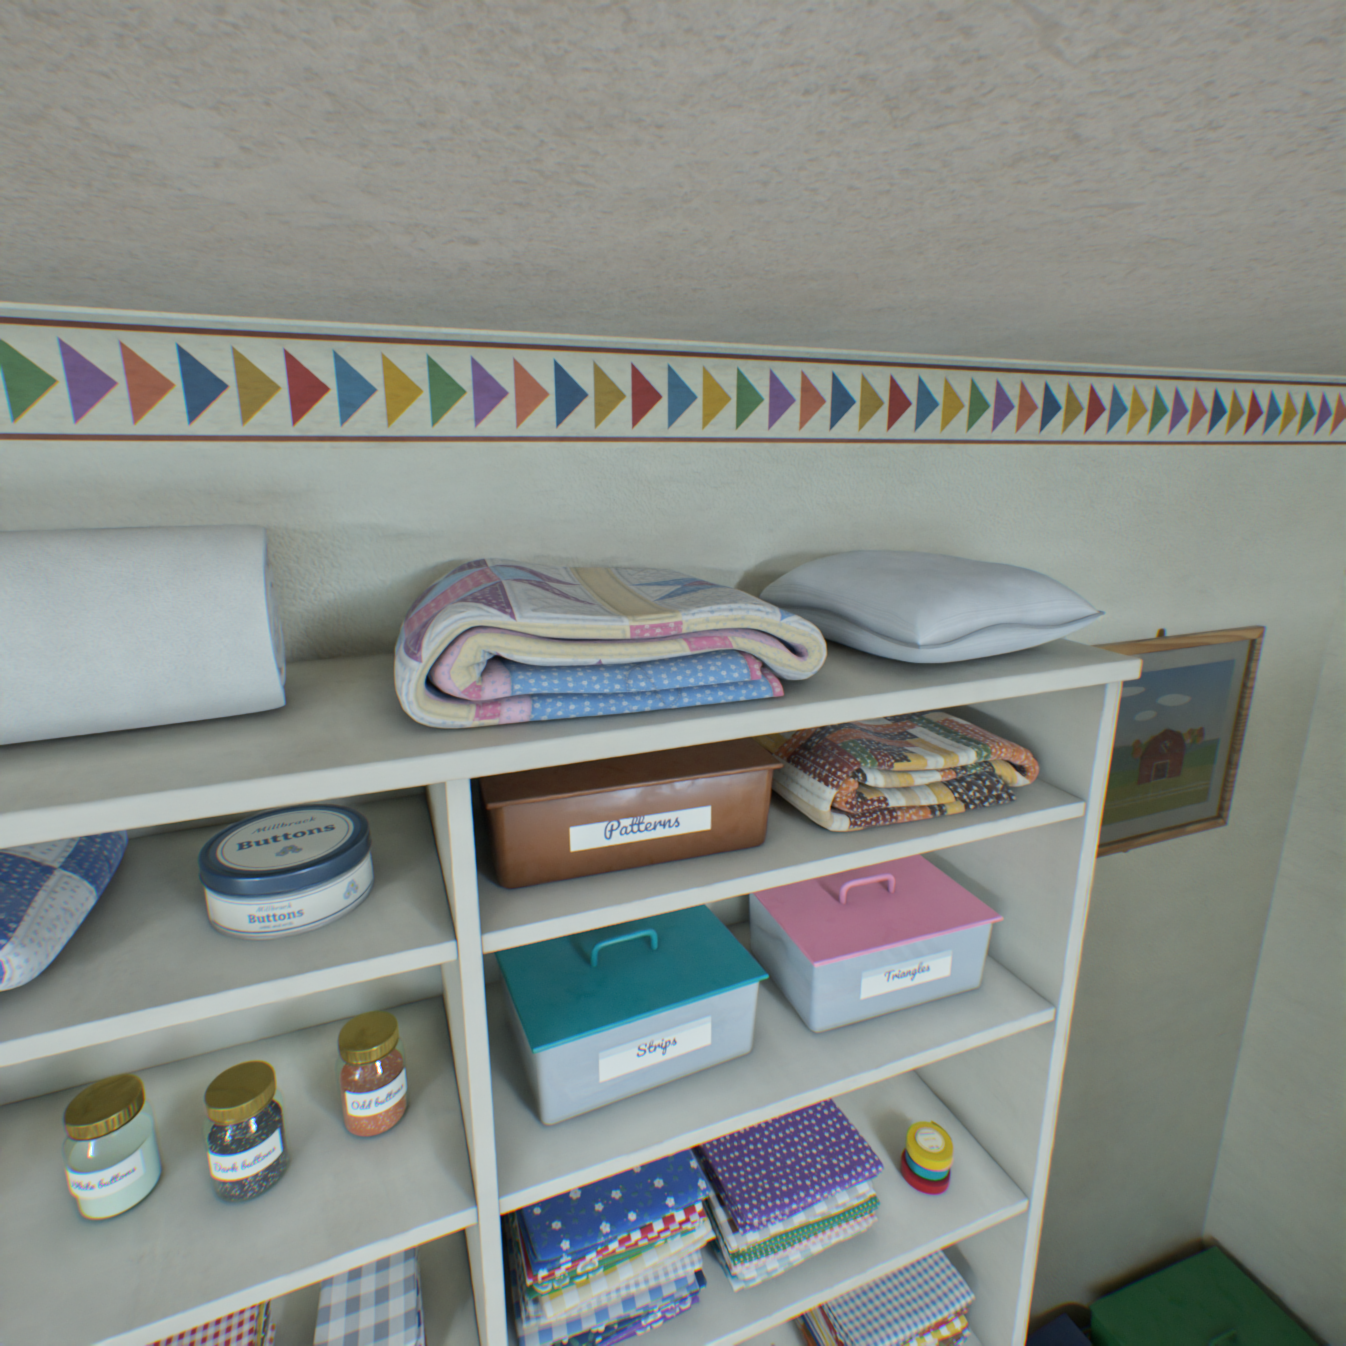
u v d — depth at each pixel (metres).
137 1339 0.664
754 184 0.413
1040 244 0.533
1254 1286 1.899
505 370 0.924
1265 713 1.647
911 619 0.811
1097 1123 1.774
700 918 1.033
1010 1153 1.139
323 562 0.900
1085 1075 1.713
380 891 0.764
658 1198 0.913
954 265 0.592
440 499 0.932
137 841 0.864
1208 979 1.806
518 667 0.710
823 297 0.715
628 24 0.259
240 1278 0.701
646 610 0.750
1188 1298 1.871
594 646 0.702
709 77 0.296
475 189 0.421
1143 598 1.425
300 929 0.696
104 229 0.500
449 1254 1.037
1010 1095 1.127
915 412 1.149
